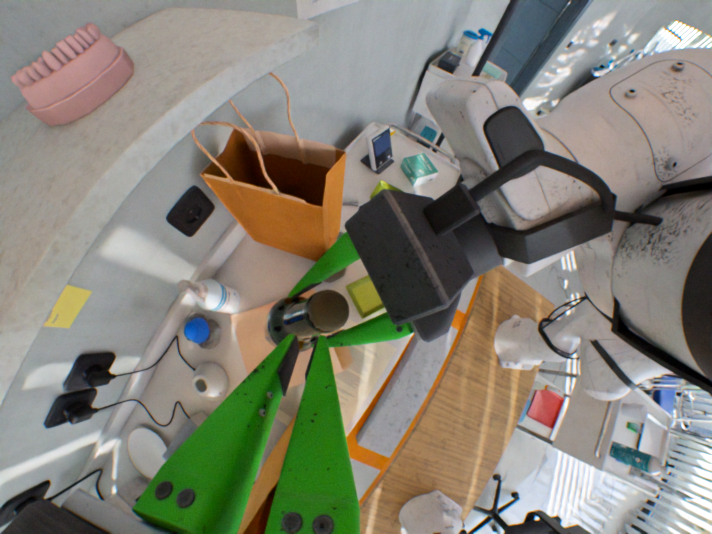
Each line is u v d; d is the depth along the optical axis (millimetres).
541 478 1080
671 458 1056
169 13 117
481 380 588
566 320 393
